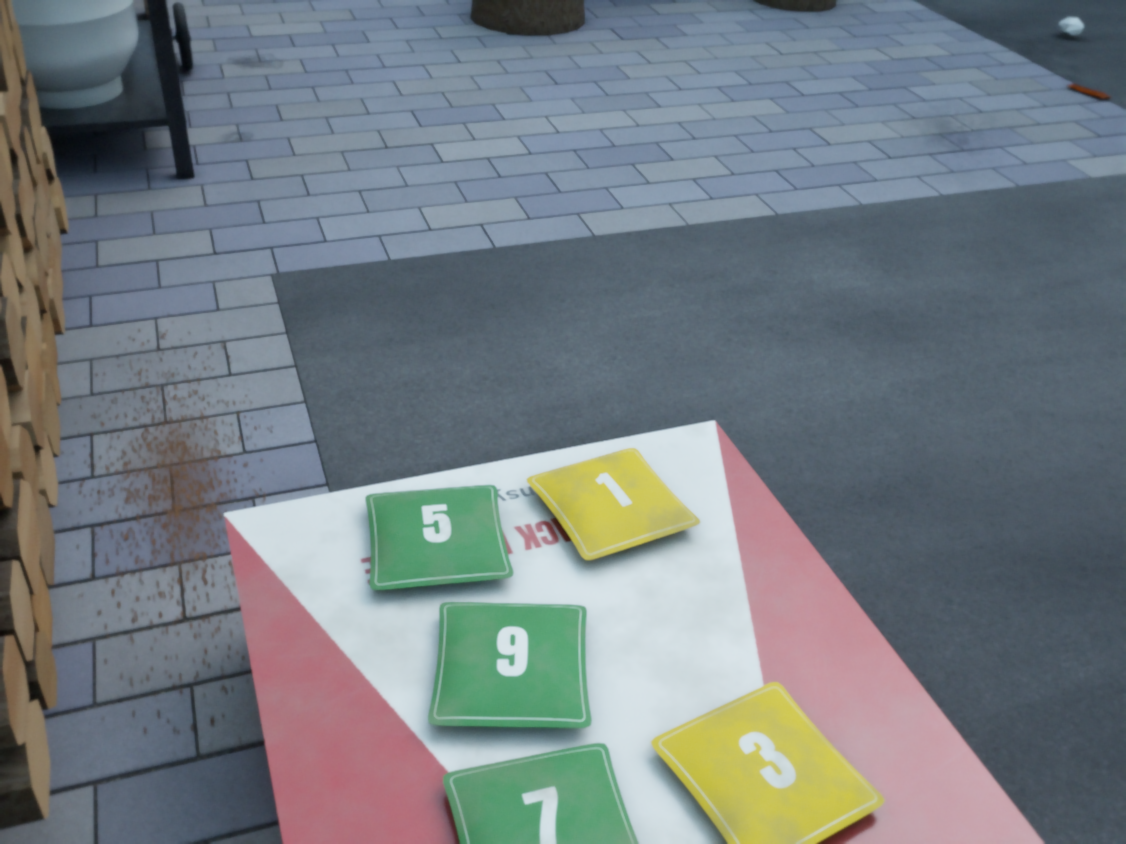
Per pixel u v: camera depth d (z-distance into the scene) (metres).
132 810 1.130
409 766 0.955
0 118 1.387
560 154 2.534
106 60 2.223
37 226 1.519
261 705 0.999
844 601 1.142
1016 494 1.616
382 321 1.912
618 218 2.281
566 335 1.906
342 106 2.701
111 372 1.750
